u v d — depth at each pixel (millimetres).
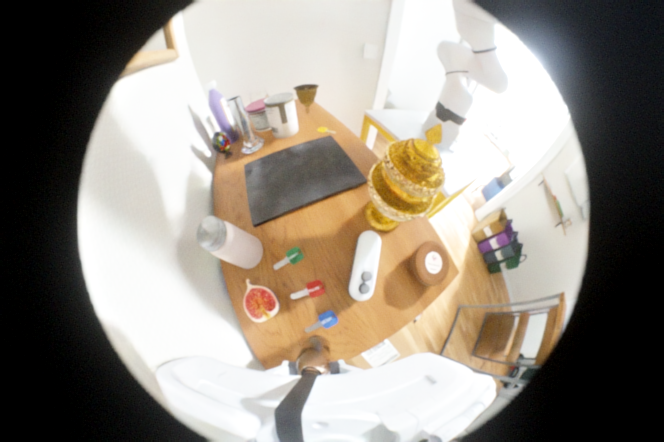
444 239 1092
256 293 167
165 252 97
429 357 63
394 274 210
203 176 256
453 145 395
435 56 564
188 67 115
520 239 647
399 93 1256
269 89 409
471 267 965
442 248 202
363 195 271
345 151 324
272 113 273
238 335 154
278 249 223
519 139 1551
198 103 232
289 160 293
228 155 313
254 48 221
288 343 158
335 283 204
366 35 286
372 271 187
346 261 219
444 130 343
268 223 241
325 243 230
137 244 53
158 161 102
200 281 145
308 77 432
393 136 402
